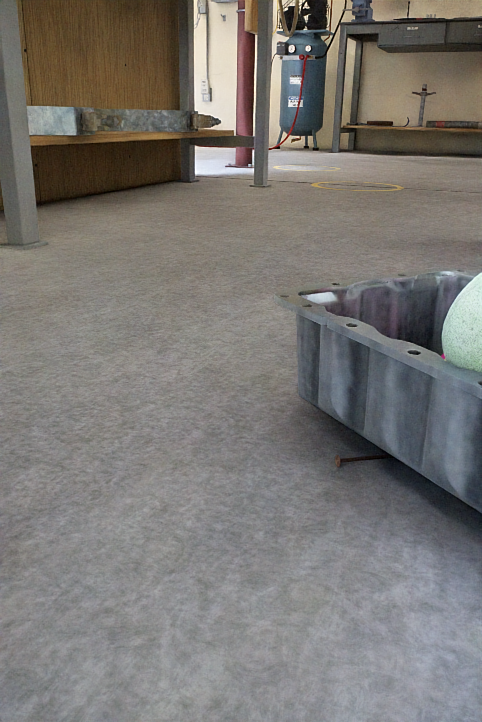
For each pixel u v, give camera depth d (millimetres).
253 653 315
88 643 319
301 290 520
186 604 346
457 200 2107
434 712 286
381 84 5081
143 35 2165
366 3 4399
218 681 299
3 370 652
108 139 1633
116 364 674
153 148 2340
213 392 611
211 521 417
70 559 379
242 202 1953
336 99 4675
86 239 1335
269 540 399
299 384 527
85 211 1712
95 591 354
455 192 2338
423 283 584
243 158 3256
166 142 2421
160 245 1289
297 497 445
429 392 392
